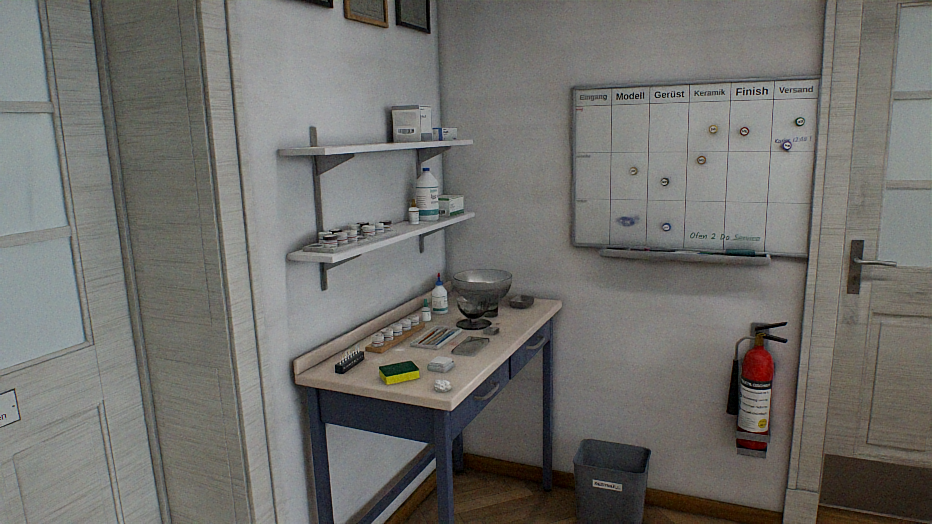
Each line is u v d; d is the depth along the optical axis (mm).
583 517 2421
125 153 1665
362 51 2126
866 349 2371
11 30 1445
